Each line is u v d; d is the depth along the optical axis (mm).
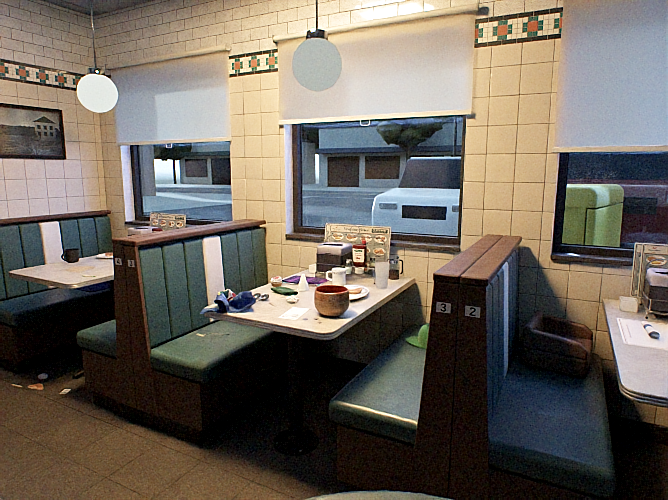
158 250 2429
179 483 2037
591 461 1470
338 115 2883
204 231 2714
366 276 2819
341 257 2697
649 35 2081
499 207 2530
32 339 3156
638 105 2142
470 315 1537
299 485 2028
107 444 2325
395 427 1745
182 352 2364
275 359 2820
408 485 1763
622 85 2160
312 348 3274
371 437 1810
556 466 1484
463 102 2516
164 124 3604
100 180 4046
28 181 3502
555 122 2318
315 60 2125
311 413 2637
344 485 2028
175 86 3491
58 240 3646
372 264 2842
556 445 1558
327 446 2319
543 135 2373
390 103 2712
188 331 2634
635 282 2198
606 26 2154
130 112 3766
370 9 2707
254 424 2520
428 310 2817
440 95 2569
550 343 2111
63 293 3491
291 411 2298
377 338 3014
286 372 3013
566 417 1737
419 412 1681
